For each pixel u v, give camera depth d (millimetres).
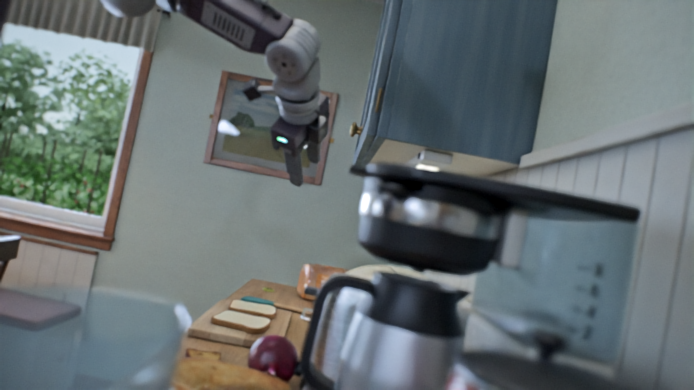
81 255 2714
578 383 271
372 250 509
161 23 2801
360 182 2762
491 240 499
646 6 639
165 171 2760
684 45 546
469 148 947
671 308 474
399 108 951
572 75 835
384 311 498
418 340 480
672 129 511
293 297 1617
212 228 2746
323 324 751
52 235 2728
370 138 1015
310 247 2743
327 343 743
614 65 697
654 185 540
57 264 2712
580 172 720
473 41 957
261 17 674
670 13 583
